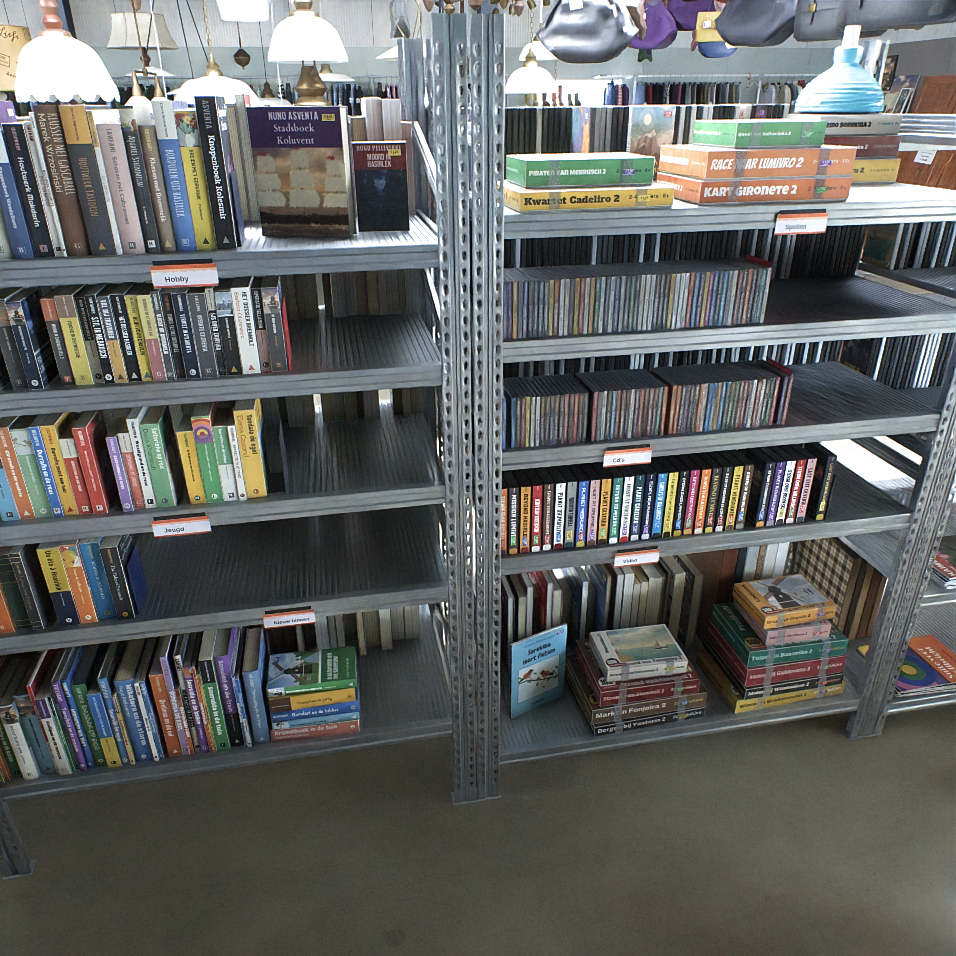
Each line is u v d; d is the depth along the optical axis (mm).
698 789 2248
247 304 1511
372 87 9300
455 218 1491
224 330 1525
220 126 1385
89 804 2220
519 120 1853
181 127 1364
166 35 5512
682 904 1927
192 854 2069
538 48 4455
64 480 1602
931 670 2479
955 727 2460
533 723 2275
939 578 2244
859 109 1902
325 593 1855
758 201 1628
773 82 10521
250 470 1670
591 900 1939
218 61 9188
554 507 1854
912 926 1871
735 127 1573
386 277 1969
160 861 2050
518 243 1982
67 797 2243
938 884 1970
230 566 1965
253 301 1519
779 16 2819
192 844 2097
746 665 2243
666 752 2377
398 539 2080
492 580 1886
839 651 2277
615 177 1578
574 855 2055
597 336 1661
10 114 1442
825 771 2304
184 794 2249
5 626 1718
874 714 2390
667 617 2529
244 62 5655
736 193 1611
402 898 1949
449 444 1700
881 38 10010
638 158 1570
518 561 1883
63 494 1614
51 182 1363
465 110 1408
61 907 1935
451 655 1965
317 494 1715
